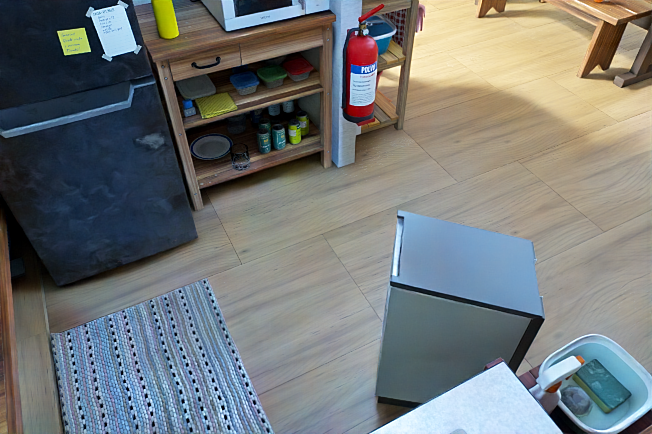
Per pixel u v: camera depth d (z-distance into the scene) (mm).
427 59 3565
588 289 2145
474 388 903
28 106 1615
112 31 1570
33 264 2188
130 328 1996
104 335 1973
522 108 3125
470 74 3418
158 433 1705
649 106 3142
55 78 1578
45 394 1771
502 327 1329
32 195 1764
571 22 3993
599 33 3165
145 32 2006
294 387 1832
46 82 1573
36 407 1738
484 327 1343
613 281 2175
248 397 1795
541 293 2130
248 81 2277
